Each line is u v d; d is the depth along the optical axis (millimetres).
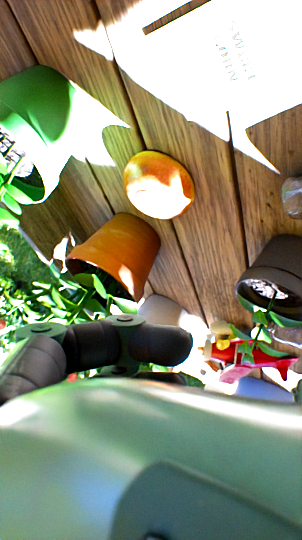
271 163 336
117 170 466
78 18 316
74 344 96
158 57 303
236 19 249
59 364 85
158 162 388
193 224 477
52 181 374
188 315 722
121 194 506
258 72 271
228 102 304
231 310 620
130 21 294
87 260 473
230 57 272
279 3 229
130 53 318
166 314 687
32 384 69
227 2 243
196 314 710
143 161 394
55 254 623
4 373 70
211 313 672
